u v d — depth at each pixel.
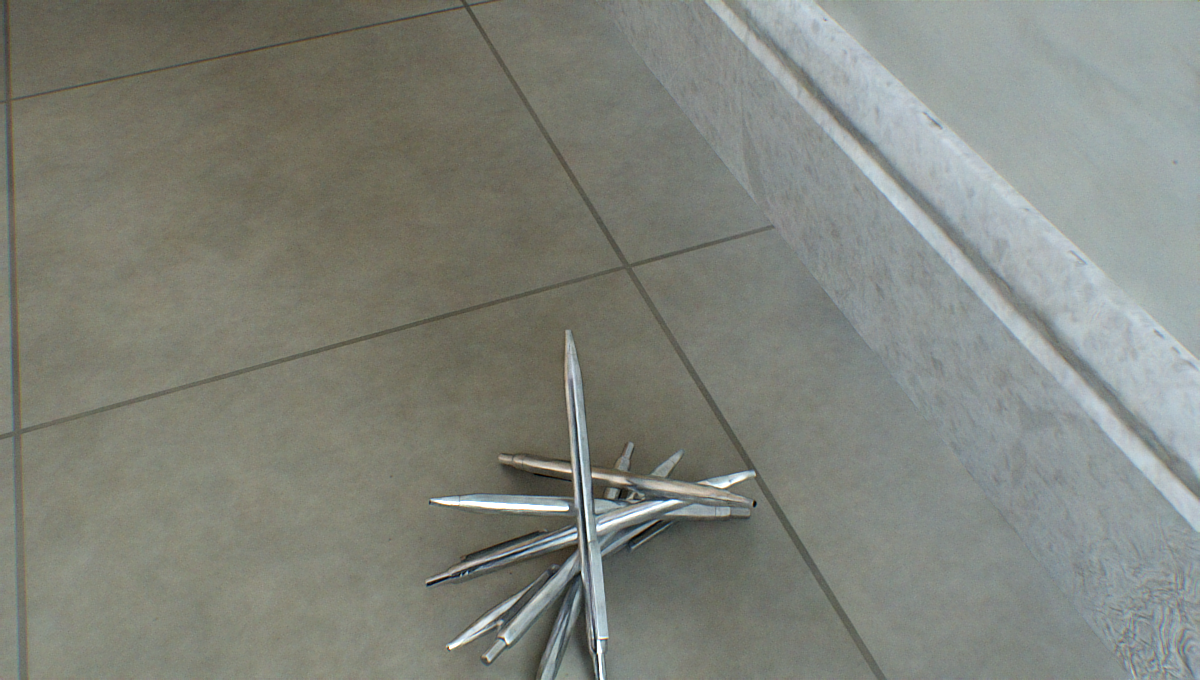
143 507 0.510
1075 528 0.448
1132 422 0.404
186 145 0.709
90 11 0.833
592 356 0.571
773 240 0.631
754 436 0.531
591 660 0.451
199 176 0.686
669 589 0.474
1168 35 0.360
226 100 0.744
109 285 0.618
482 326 0.588
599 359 0.569
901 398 0.546
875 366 0.561
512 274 0.616
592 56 0.772
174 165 0.695
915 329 0.524
